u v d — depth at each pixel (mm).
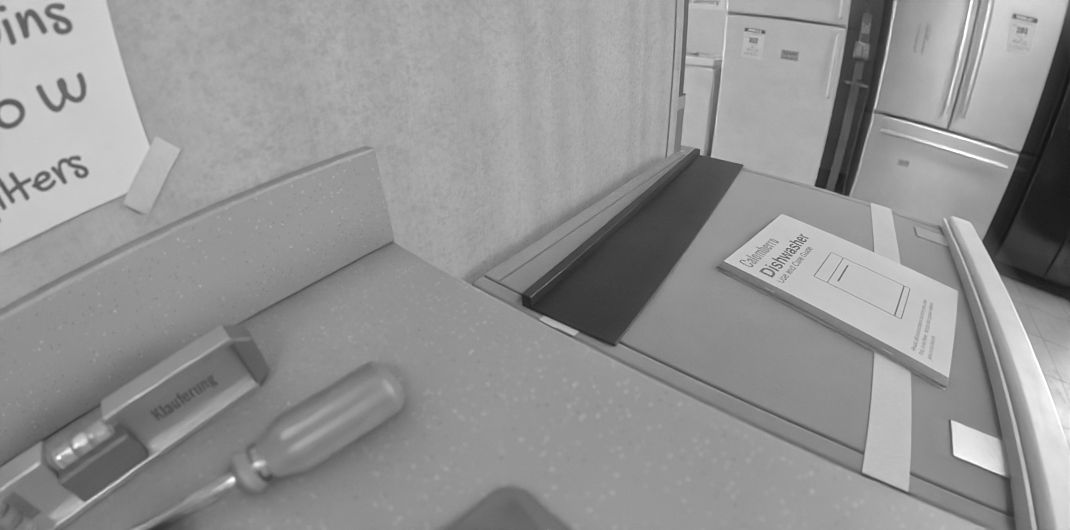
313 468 167
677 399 198
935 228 502
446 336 249
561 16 456
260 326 257
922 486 192
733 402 286
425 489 161
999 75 1239
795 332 344
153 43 173
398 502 155
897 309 346
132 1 153
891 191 1899
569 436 184
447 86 368
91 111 155
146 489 141
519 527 143
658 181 628
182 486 147
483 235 481
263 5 218
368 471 168
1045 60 1041
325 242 299
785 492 145
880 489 135
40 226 146
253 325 258
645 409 195
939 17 1341
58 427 157
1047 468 149
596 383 212
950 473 193
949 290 361
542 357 231
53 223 152
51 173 145
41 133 135
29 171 135
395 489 160
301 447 154
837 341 326
